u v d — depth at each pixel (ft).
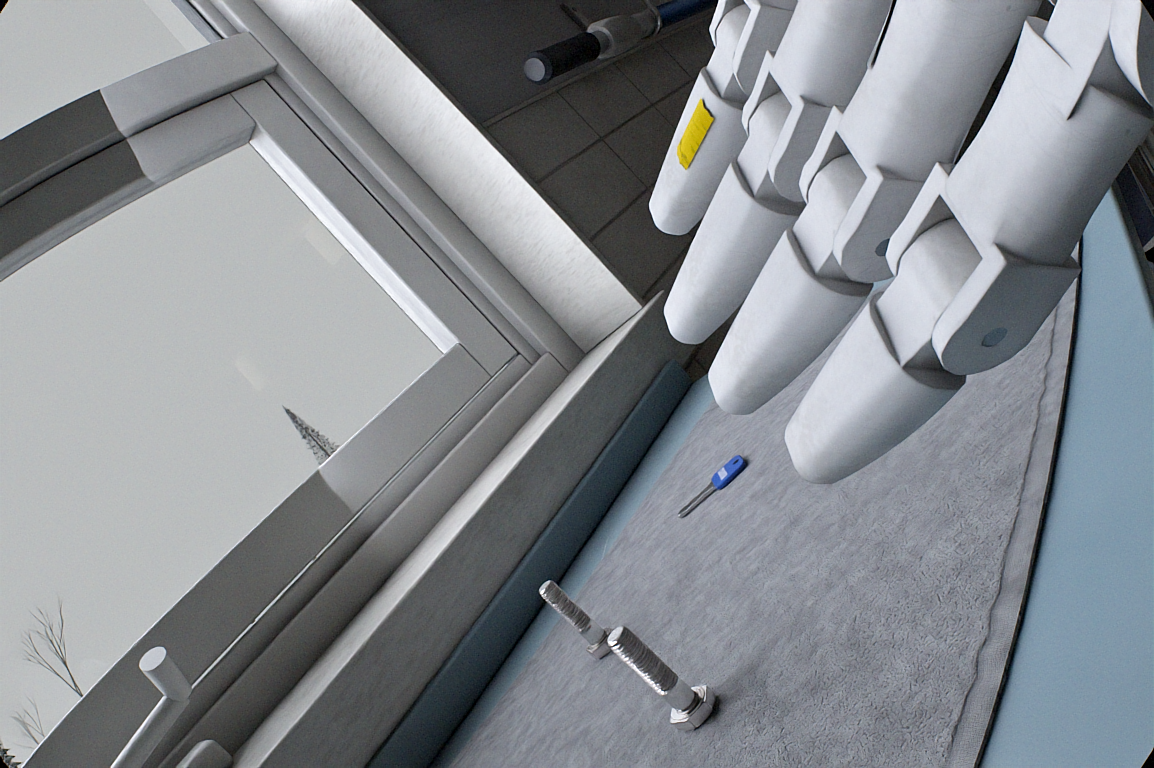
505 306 2.672
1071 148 0.176
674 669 1.036
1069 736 0.462
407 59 2.434
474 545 1.725
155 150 2.137
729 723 0.833
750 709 0.826
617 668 1.168
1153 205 3.185
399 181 2.623
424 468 2.248
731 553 1.204
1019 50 0.184
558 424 2.032
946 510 0.835
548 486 1.923
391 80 2.511
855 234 0.279
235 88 2.430
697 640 1.056
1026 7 0.204
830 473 0.299
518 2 3.031
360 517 2.060
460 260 2.652
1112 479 0.643
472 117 2.482
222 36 2.505
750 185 0.360
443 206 2.695
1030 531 0.685
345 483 2.077
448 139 2.543
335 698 1.387
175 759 1.457
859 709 0.687
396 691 1.466
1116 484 0.632
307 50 2.599
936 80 0.232
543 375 2.622
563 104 2.840
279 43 2.569
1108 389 0.749
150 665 1.324
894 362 0.253
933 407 0.261
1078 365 0.836
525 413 2.504
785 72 0.316
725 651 0.974
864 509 0.989
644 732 0.953
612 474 2.030
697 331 0.426
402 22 2.530
